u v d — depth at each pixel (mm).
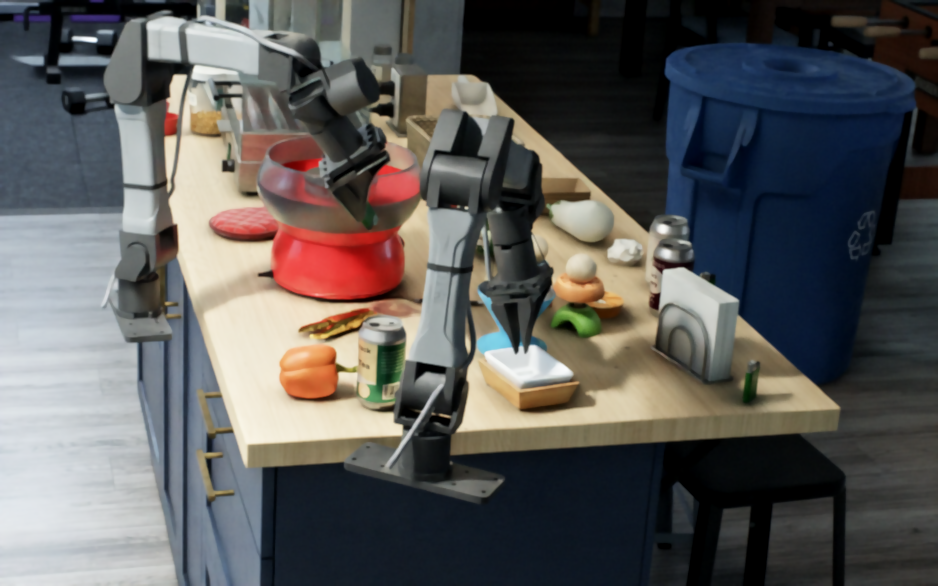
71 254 5474
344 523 2327
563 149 7023
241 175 3167
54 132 6744
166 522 3647
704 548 2774
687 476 2805
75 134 6737
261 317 2634
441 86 4103
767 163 4538
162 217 2521
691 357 2524
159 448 3738
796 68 4821
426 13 7135
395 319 2340
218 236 2975
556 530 2424
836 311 4769
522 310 2365
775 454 2898
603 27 9415
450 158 2091
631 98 7922
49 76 7430
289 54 2314
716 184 4535
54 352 4729
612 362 2556
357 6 5900
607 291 2779
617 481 2421
